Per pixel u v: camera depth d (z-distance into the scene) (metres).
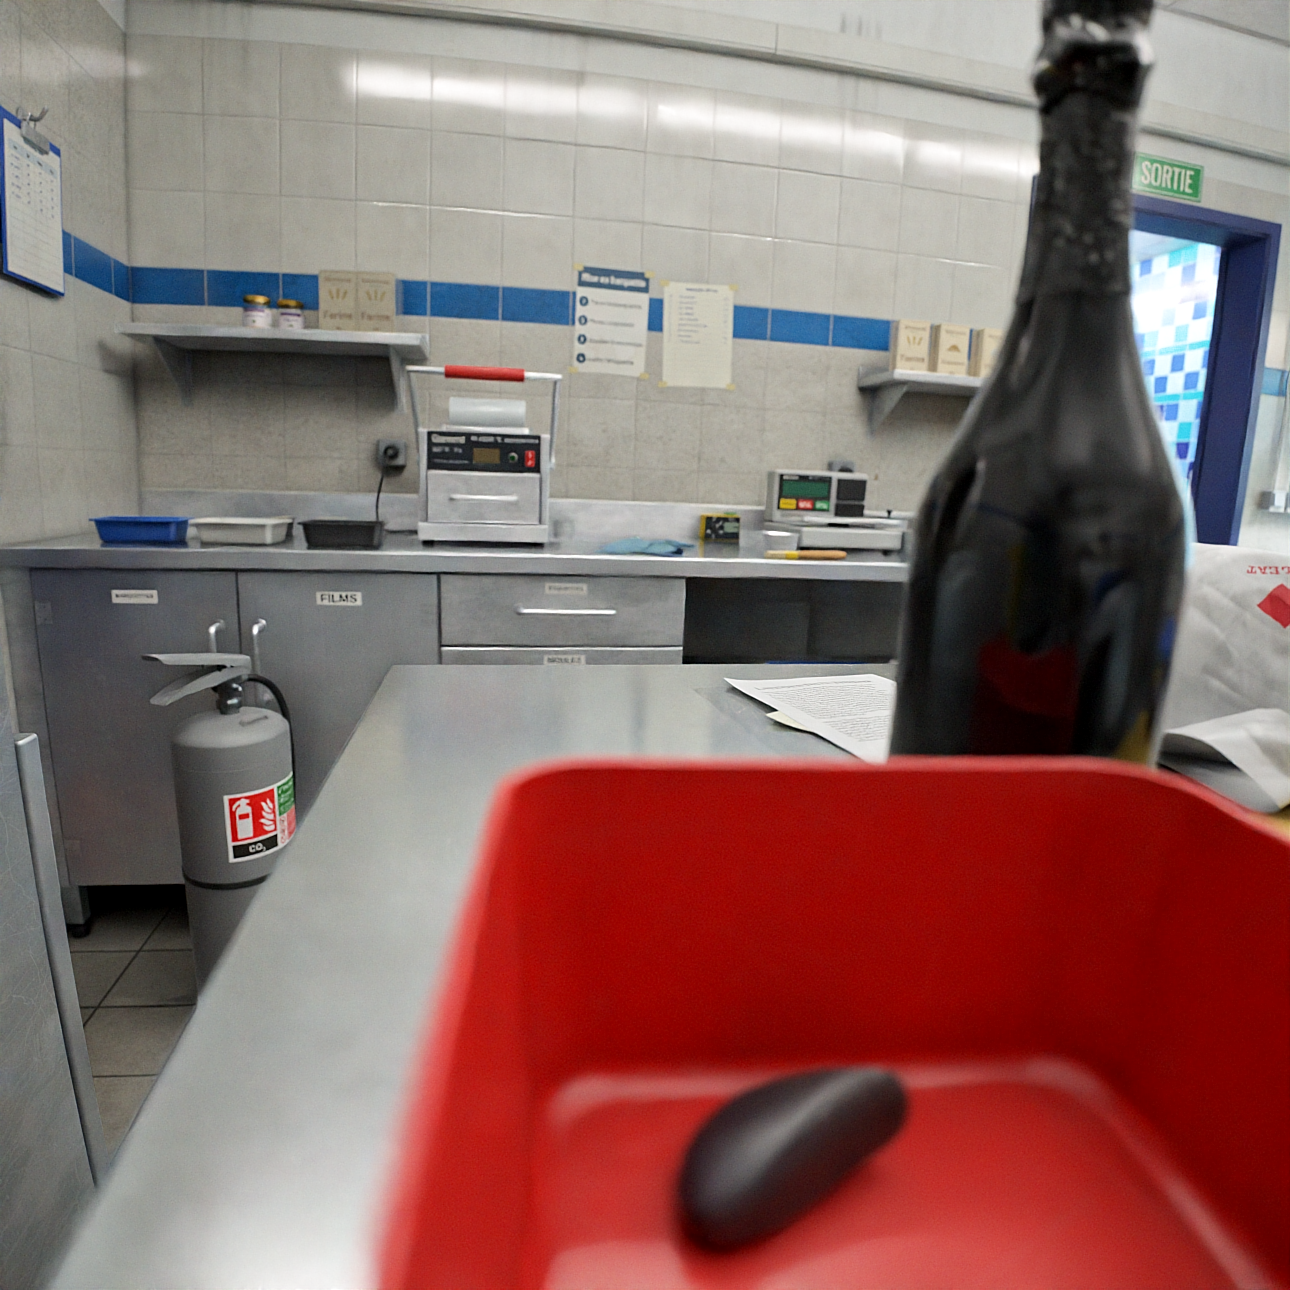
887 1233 0.156
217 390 2.087
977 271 2.391
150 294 2.007
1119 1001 0.195
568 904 0.189
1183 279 4.079
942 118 2.274
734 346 2.310
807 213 2.265
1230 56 2.388
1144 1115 0.182
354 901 0.284
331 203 2.041
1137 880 0.193
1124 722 0.222
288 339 1.886
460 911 0.119
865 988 0.201
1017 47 2.267
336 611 1.610
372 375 2.151
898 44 2.167
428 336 2.153
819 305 2.328
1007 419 0.229
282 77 1.954
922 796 0.194
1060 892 0.201
